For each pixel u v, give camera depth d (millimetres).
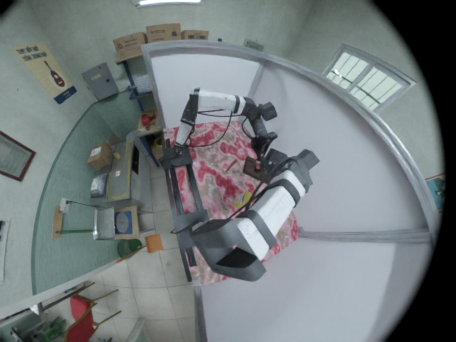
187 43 308
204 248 137
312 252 277
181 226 514
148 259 1114
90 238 650
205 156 764
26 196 216
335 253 174
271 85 468
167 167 672
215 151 785
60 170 496
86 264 491
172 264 1098
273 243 92
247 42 568
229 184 665
